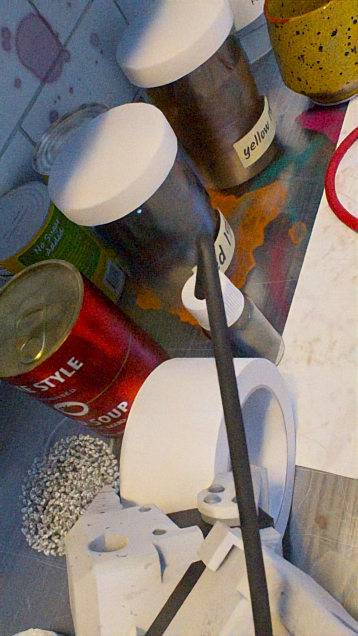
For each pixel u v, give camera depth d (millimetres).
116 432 367
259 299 380
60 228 387
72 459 374
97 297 316
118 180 304
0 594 361
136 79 370
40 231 374
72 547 170
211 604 128
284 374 341
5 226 394
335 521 285
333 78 403
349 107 431
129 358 334
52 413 420
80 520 181
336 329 339
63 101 506
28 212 388
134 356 339
